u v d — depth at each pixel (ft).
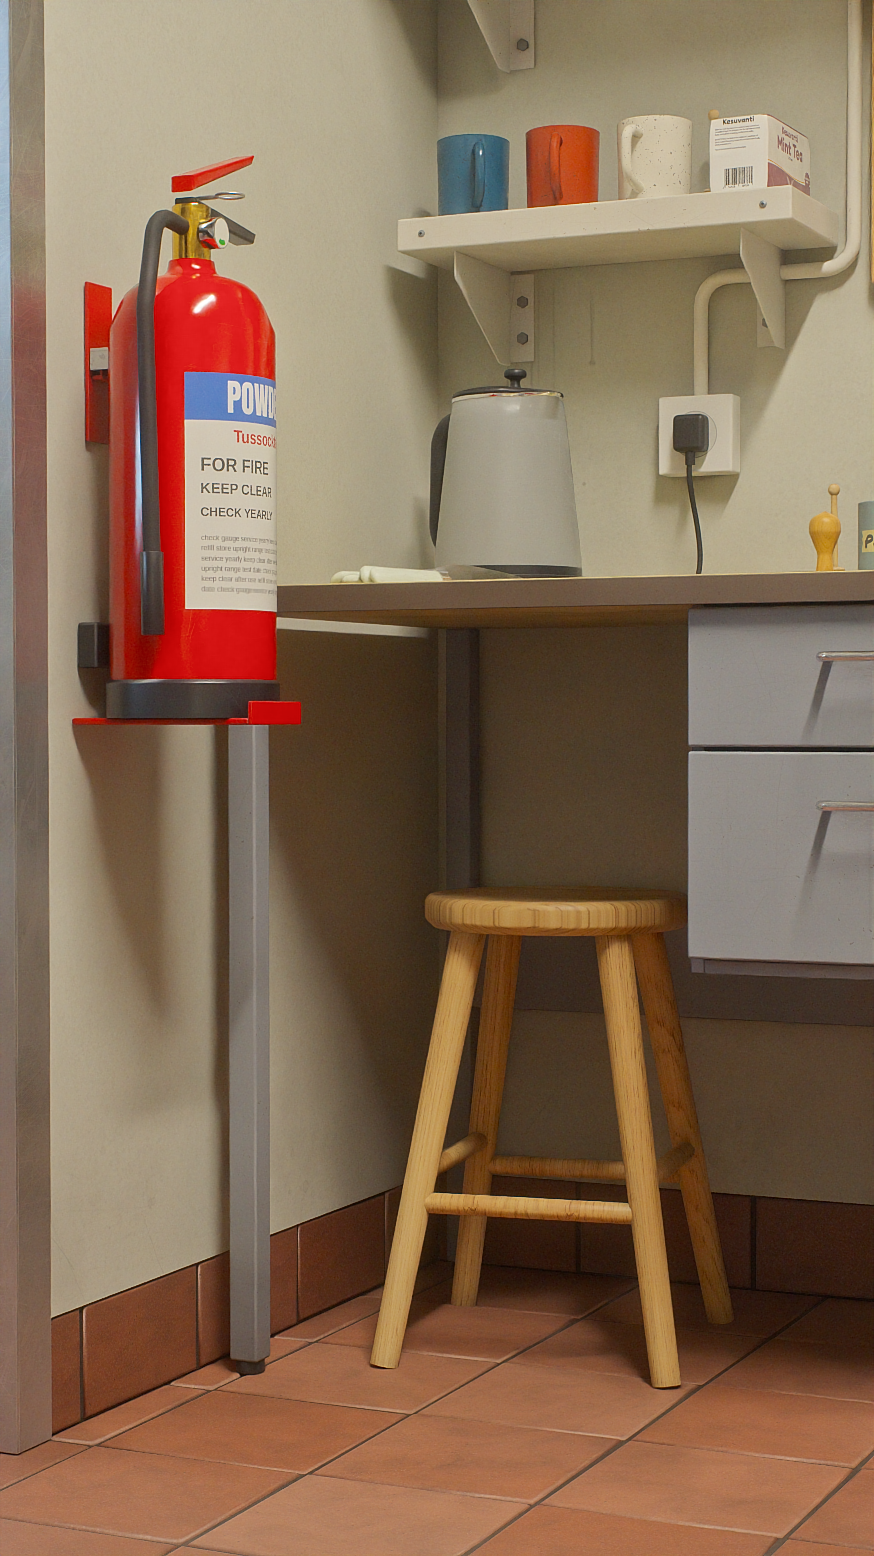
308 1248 8.971
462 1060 9.707
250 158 7.771
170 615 7.330
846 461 9.206
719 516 9.404
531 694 9.724
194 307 7.323
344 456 9.153
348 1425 7.673
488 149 9.322
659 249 9.243
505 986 8.923
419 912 9.749
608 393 9.569
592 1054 9.658
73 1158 7.617
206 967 8.310
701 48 9.391
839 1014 9.123
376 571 8.179
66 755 7.562
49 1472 7.189
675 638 9.485
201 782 8.270
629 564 9.551
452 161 9.337
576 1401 7.925
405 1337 8.733
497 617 8.594
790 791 7.448
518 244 9.140
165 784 8.069
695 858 7.571
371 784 9.371
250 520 7.396
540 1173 9.031
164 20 8.022
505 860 9.784
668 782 9.509
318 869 9.004
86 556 7.649
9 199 7.271
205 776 8.292
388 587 7.907
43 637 7.440
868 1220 9.244
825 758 7.403
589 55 9.568
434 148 9.804
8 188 7.271
